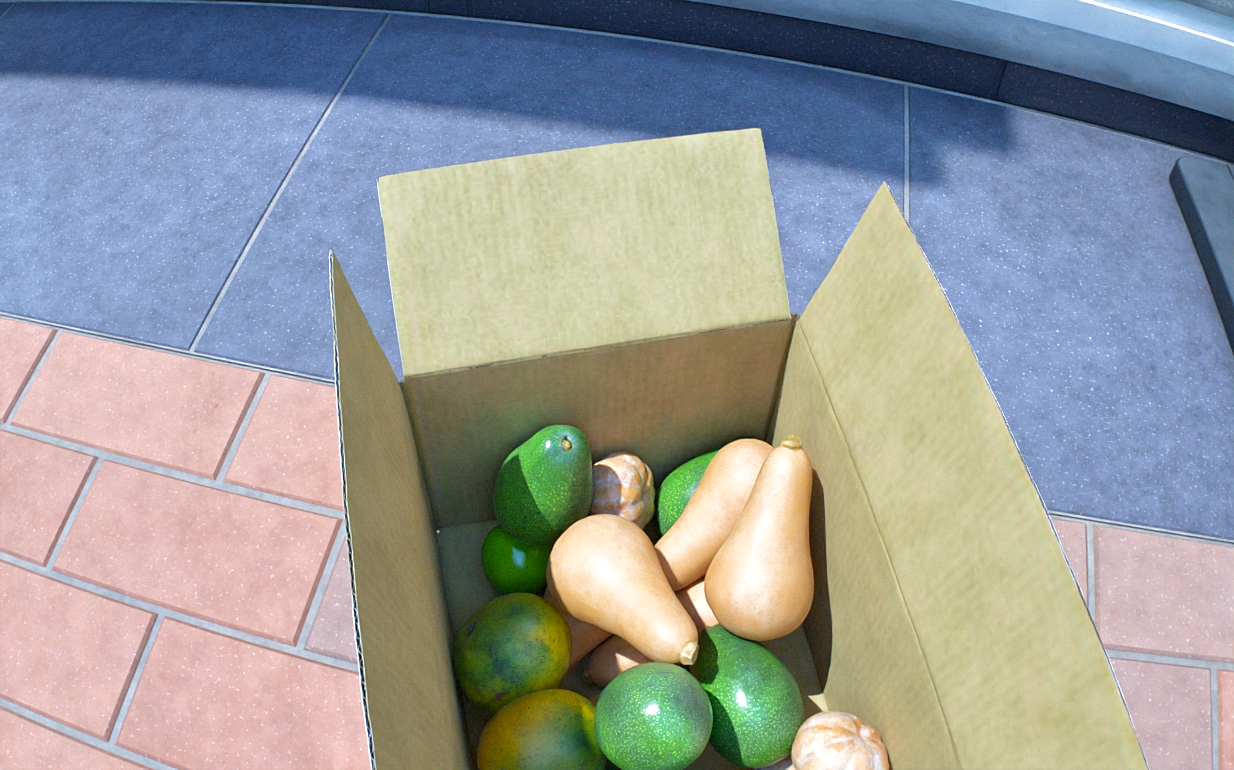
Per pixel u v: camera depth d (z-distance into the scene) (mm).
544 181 611
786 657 699
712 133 624
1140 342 873
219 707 672
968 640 468
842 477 593
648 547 619
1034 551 429
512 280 612
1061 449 804
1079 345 870
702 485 660
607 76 1082
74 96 1088
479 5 1133
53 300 897
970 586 470
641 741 515
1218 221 932
